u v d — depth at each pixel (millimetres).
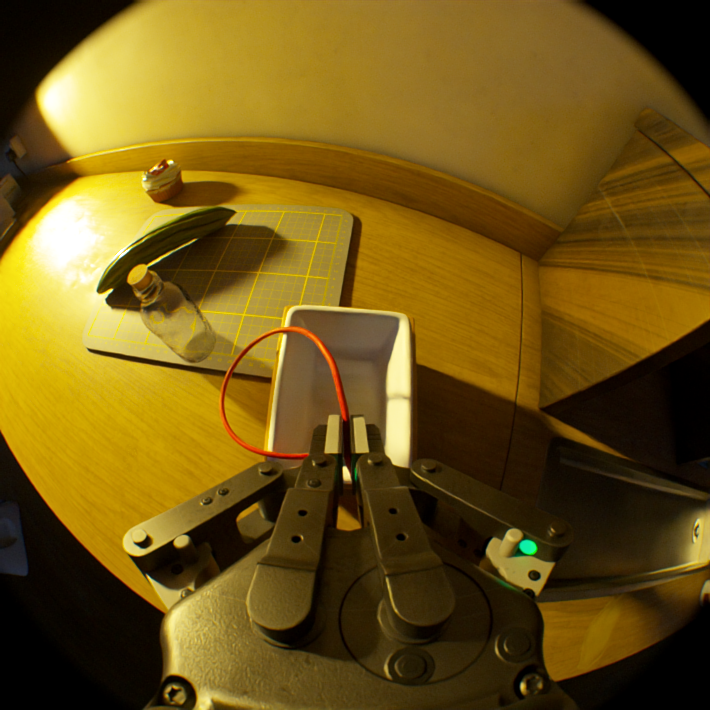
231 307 237
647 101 79
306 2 109
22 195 377
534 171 219
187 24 115
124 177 342
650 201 108
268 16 123
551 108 148
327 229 285
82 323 219
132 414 192
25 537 573
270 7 113
